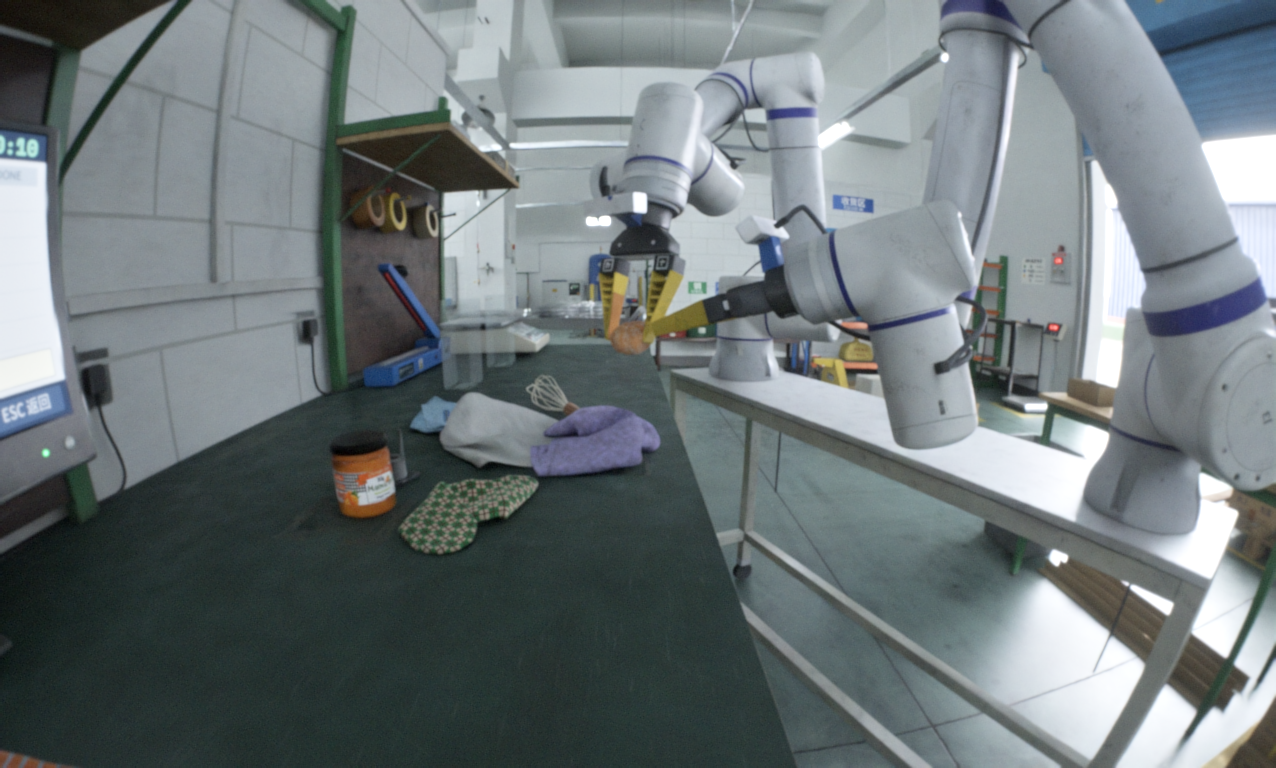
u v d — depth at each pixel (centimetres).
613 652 32.5
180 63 49.3
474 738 24.3
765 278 58.3
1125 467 52.5
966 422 48.8
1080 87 35.4
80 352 41.7
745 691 28.8
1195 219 30.4
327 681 26.7
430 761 22.2
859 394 128.6
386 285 136.5
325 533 45.9
